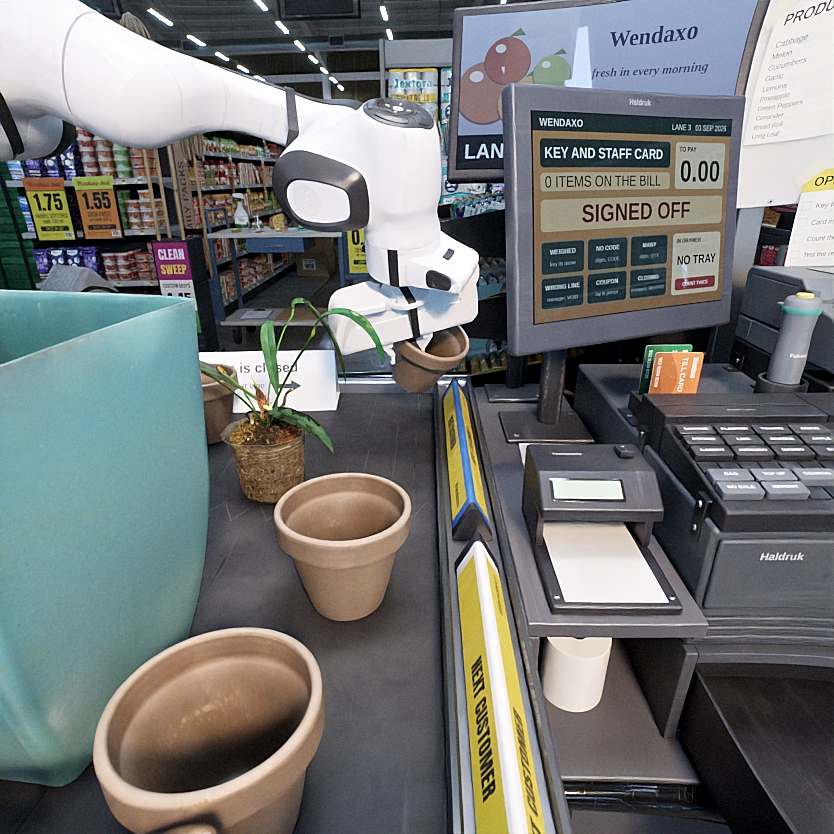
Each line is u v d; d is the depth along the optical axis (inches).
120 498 12.58
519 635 17.09
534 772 13.05
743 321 32.43
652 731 22.31
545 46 30.52
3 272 168.43
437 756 14.25
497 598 17.78
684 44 29.18
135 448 12.82
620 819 24.26
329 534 20.26
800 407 23.00
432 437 31.92
